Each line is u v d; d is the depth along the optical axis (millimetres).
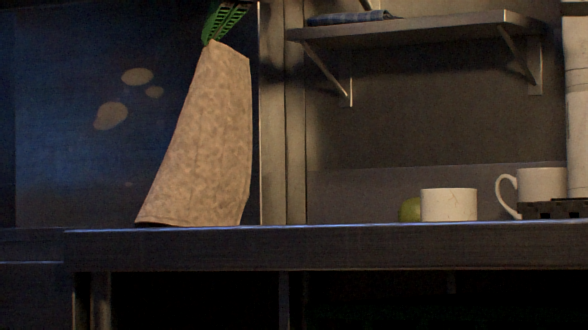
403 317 2032
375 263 1950
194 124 2291
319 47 2738
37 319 2250
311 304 2101
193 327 2473
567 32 2122
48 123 2999
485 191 2619
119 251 2143
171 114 2860
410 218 2532
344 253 1972
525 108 2614
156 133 2875
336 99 2791
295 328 2099
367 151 2756
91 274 2224
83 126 2958
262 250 2031
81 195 2953
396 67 2735
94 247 2164
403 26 2541
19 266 2270
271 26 2811
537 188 2416
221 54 2316
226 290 2559
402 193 2695
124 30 2920
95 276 2218
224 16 2277
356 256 1964
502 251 1868
